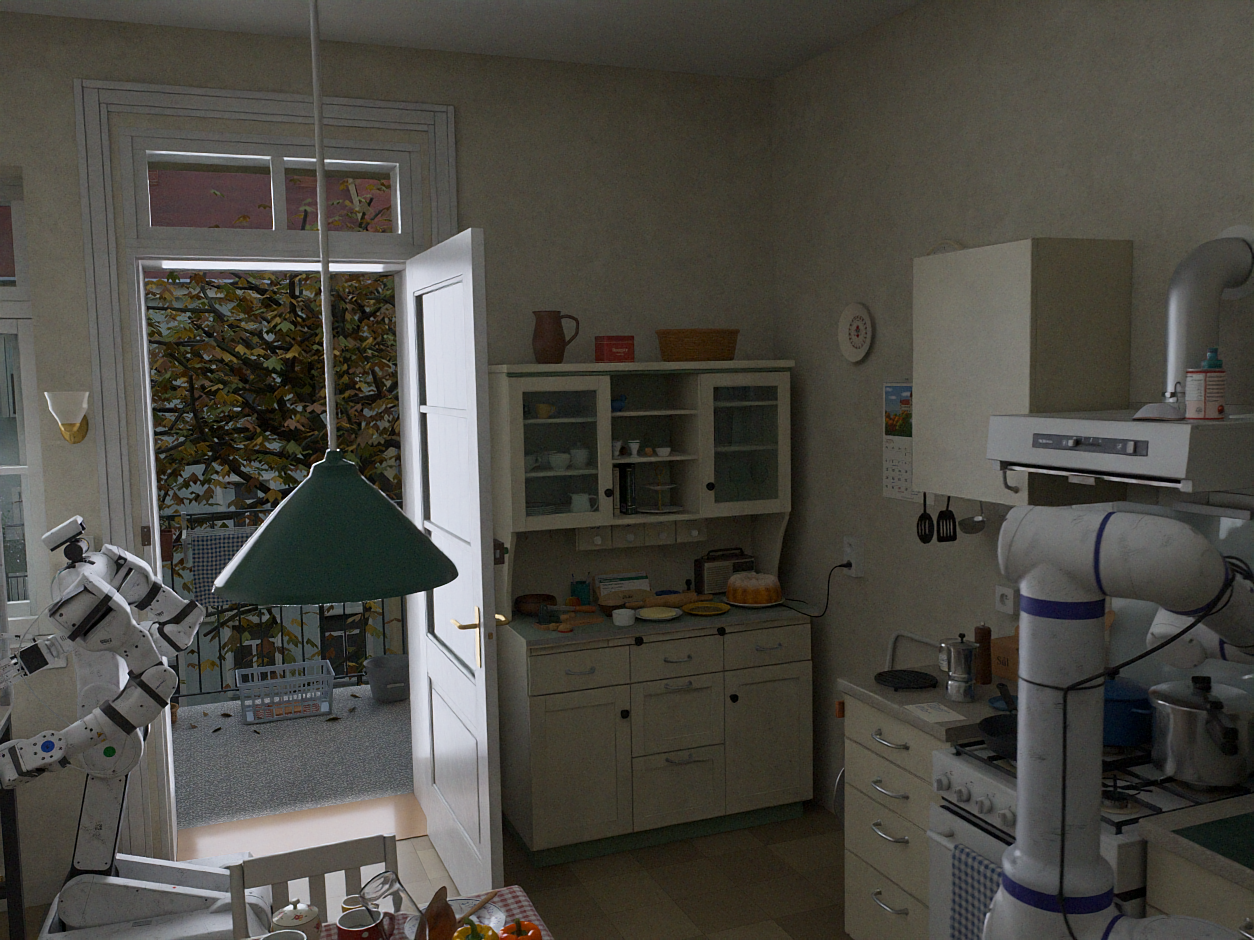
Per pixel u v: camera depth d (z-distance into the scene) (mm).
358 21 3742
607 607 4166
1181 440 2206
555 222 4310
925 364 3192
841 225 4173
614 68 4351
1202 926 1533
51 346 3693
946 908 2722
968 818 2678
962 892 2553
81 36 3654
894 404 3907
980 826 2630
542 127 4261
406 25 3795
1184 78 2712
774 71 4477
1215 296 2513
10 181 3827
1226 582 1511
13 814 3465
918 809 2935
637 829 4098
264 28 3797
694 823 4238
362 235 4051
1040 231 3198
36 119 3625
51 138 3645
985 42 3375
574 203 4333
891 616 3998
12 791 3459
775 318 4684
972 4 3421
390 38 3938
